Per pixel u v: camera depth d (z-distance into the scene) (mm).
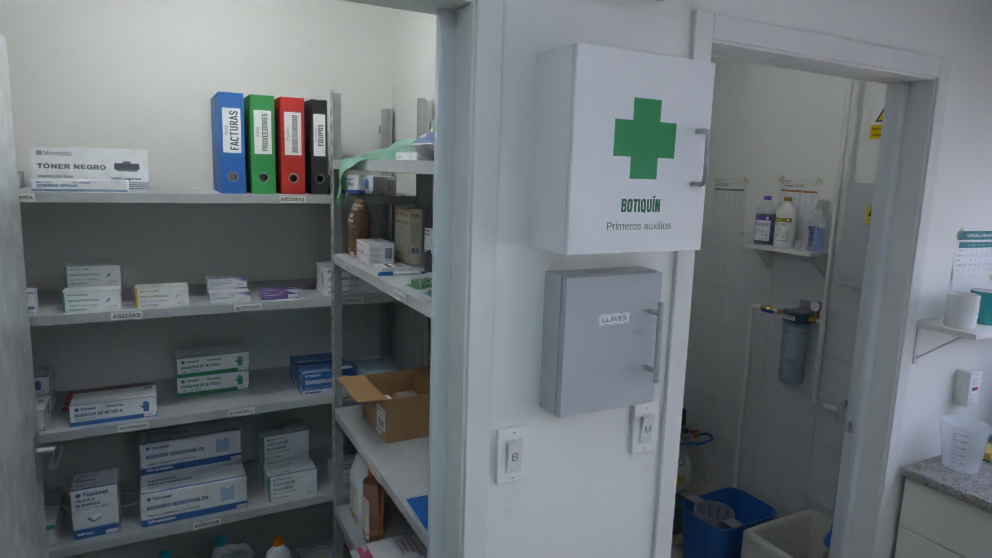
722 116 3305
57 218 2211
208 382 2292
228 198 2064
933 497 1930
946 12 1762
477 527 1275
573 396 1258
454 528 1287
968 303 1817
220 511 2228
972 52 1849
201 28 2328
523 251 1242
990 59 1898
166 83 2302
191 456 2298
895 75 1727
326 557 2575
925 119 1804
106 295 1967
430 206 2373
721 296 3364
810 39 1509
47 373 2087
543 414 1324
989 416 2233
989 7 1855
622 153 1154
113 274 2058
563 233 1138
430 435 1287
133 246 2332
